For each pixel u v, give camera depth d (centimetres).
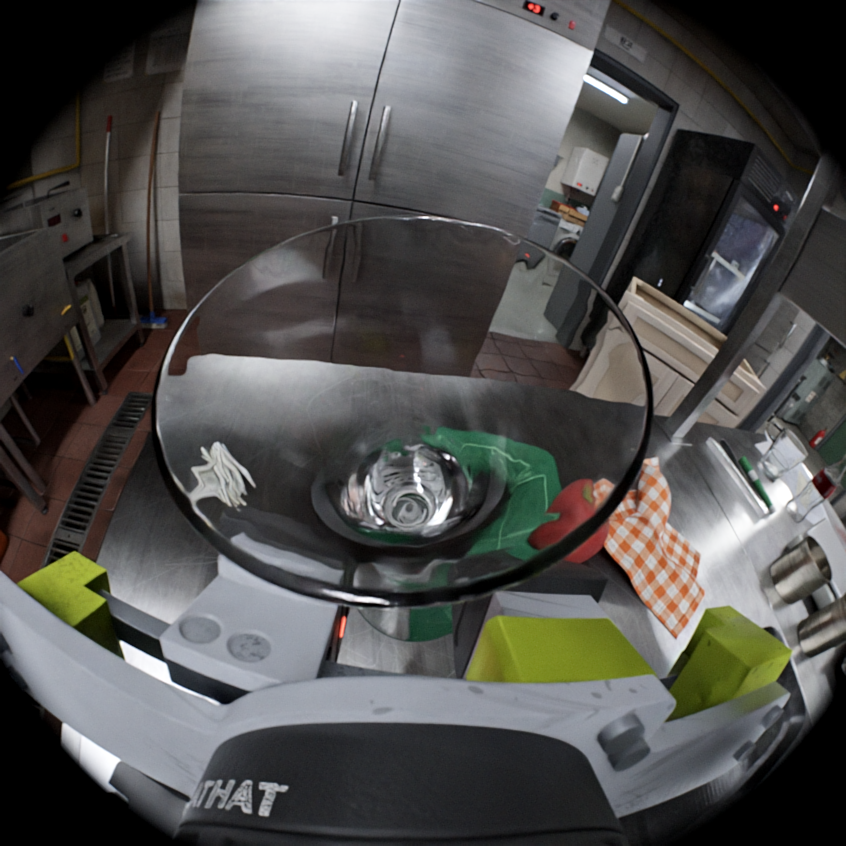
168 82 86.7
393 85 70.8
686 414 44.6
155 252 152.8
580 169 330.4
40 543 67.4
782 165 129.9
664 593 25.2
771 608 26.2
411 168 91.3
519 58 65.5
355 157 86.3
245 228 95.8
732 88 98.9
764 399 190.2
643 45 93.3
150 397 130.1
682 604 24.4
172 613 16.5
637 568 25.8
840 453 305.2
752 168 94.1
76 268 81.2
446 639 20.6
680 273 149.7
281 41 54.0
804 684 18.0
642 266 178.0
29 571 59.3
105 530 83.0
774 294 28.9
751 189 102.5
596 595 6.4
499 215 105.5
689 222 138.0
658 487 32.0
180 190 79.9
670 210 149.7
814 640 20.4
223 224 92.8
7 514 65.6
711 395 41.2
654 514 30.4
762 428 305.7
